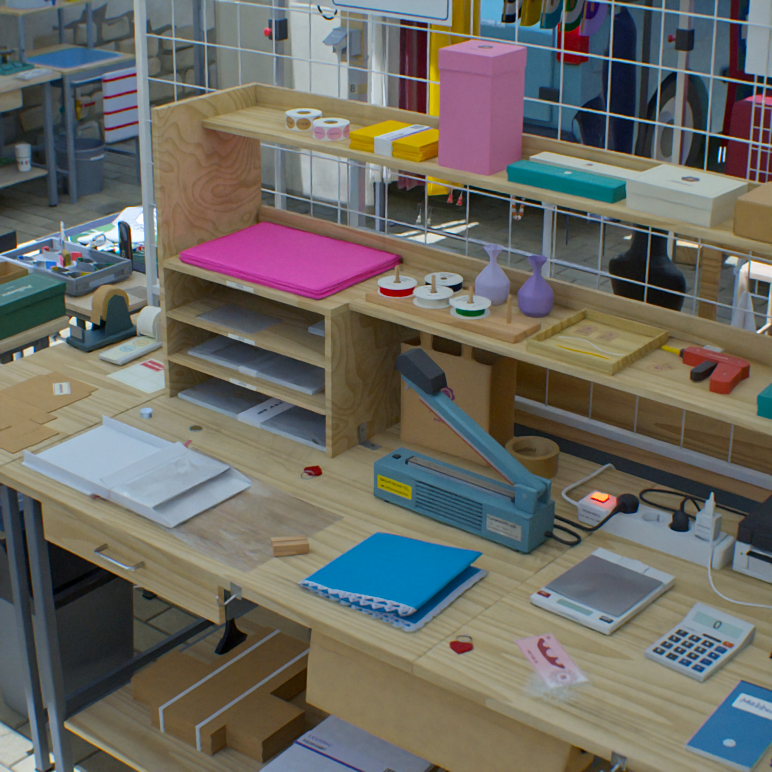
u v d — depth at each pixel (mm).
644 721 2114
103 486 2705
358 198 4180
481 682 2207
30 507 2838
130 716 3068
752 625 2289
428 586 2386
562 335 2635
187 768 2914
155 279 3599
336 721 2979
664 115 6800
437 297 2716
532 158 2631
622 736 2082
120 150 7243
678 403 2404
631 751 2050
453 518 2620
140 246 4127
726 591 2435
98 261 3991
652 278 2822
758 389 2437
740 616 2365
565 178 2515
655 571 2461
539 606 2393
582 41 5985
